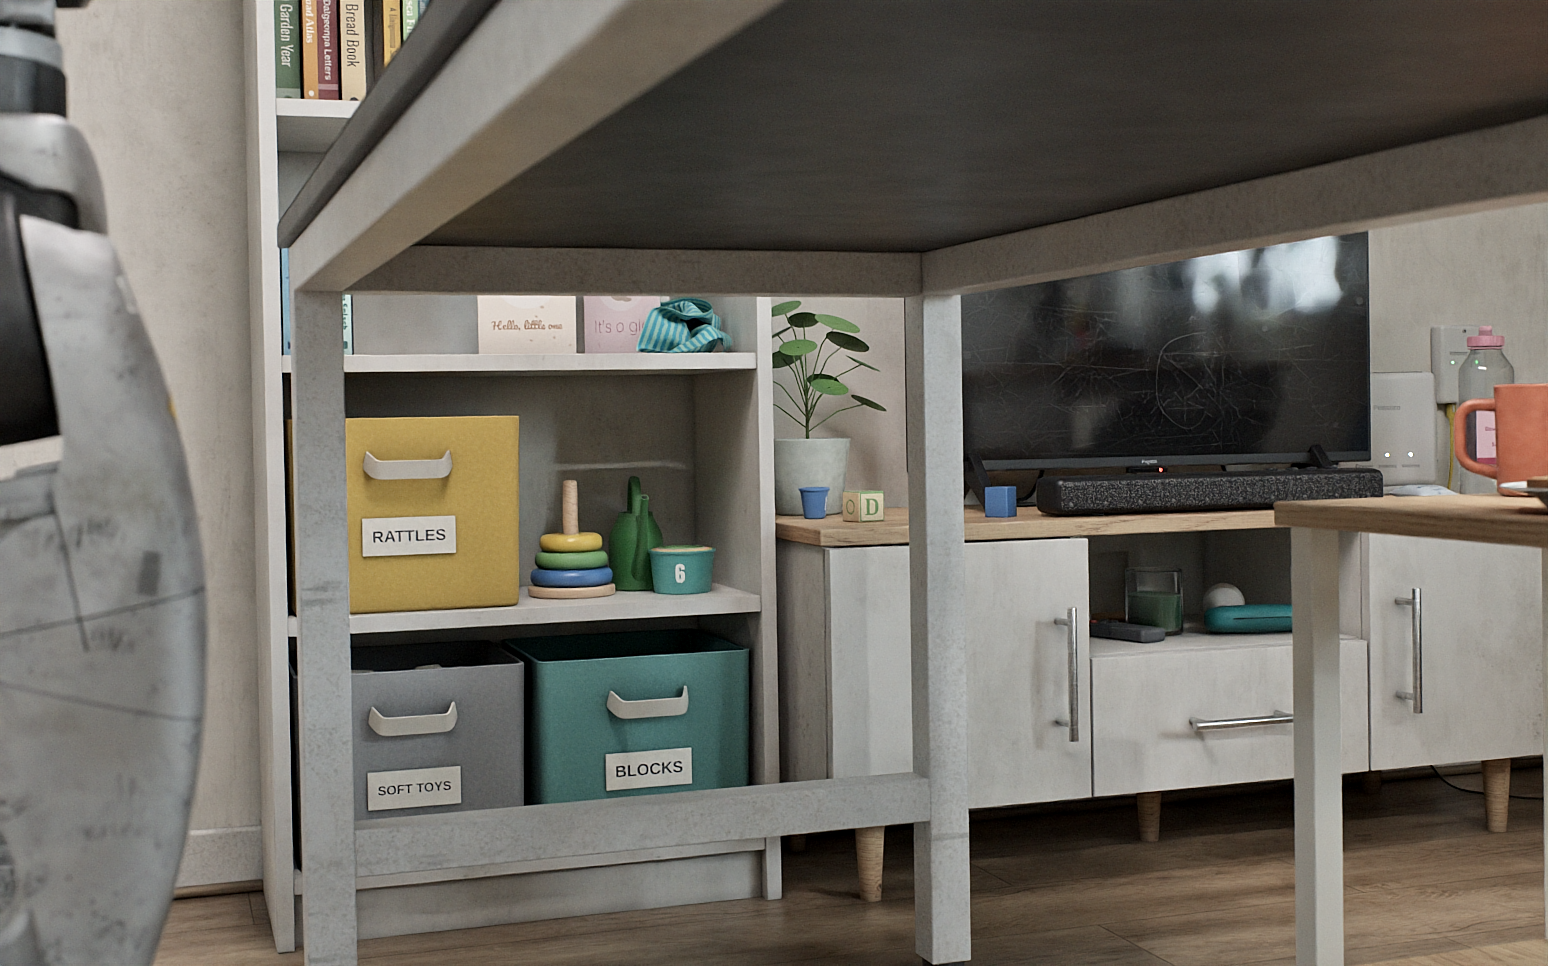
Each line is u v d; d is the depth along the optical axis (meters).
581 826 1.797
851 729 2.171
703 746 2.257
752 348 2.271
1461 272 2.980
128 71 2.314
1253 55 0.870
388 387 2.392
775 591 2.264
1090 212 1.553
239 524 2.364
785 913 2.207
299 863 2.128
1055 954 2.022
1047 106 1.006
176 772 0.754
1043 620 2.252
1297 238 1.339
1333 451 2.640
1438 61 0.894
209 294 2.349
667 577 2.294
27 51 0.839
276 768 2.073
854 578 2.170
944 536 1.924
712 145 1.130
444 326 2.415
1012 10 0.763
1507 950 1.555
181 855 0.764
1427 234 2.957
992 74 0.908
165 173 2.330
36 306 0.742
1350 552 2.440
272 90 2.062
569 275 1.787
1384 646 2.415
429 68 0.867
